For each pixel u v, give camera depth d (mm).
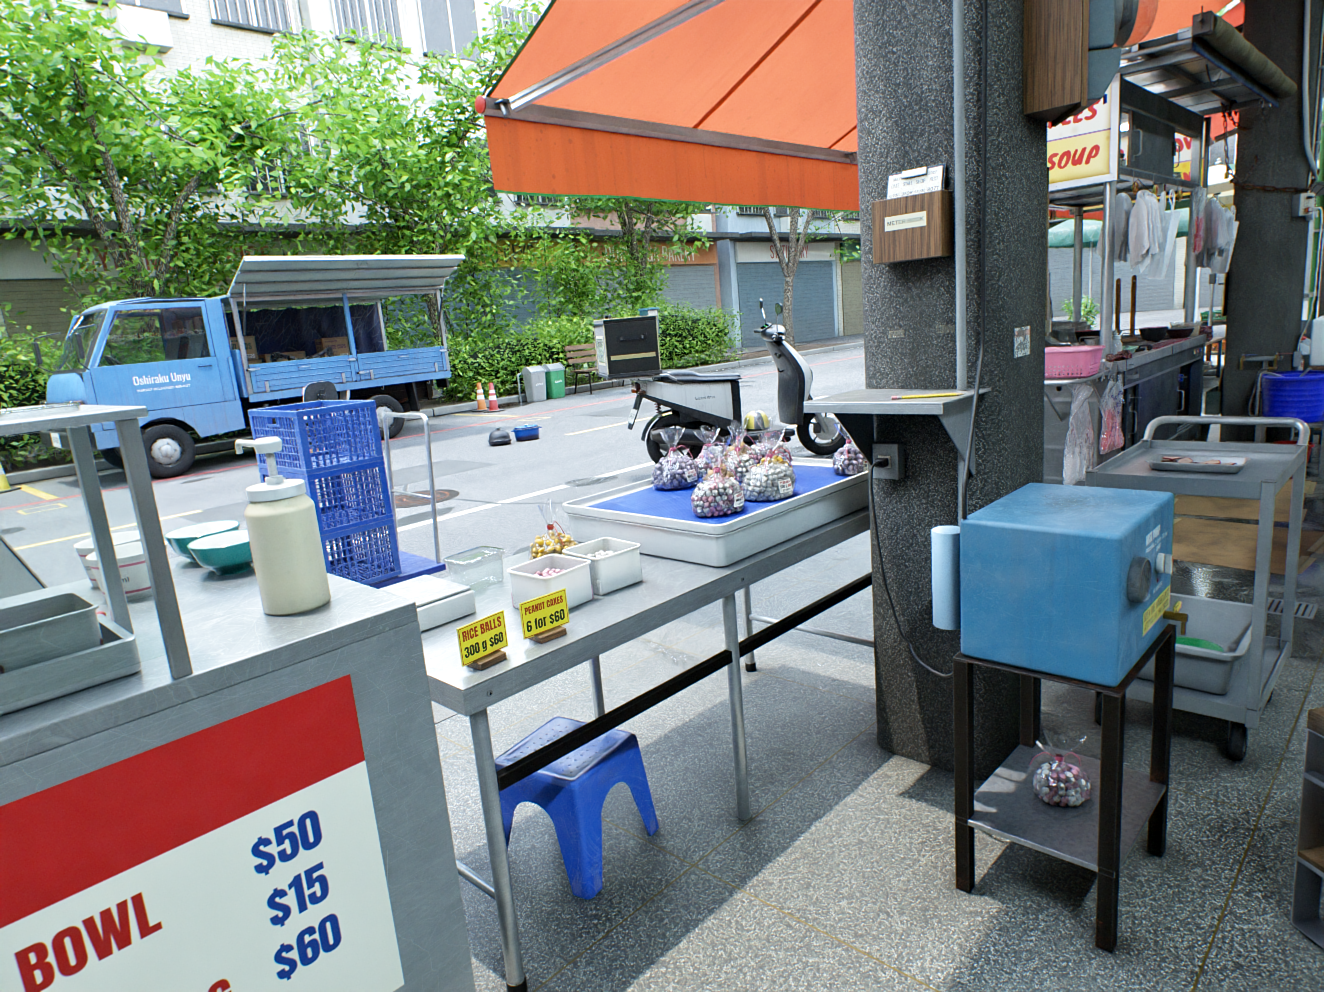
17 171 9943
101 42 10147
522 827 2098
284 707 1082
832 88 4350
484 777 1465
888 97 1910
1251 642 1989
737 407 6514
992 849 1859
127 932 970
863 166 1995
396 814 1215
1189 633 2484
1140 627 1528
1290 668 2568
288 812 1097
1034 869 1783
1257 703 2007
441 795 1268
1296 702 2366
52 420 878
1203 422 2457
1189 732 2261
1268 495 1904
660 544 2020
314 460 3909
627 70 3503
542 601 1559
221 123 11772
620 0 3089
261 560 1177
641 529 2052
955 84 1751
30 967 904
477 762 1463
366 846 1184
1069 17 1751
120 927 965
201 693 1008
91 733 928
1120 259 3887
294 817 1104
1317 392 4738
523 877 1906
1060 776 1703
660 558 2027
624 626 1638
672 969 1598
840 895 1757
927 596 2111
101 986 956
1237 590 3226
